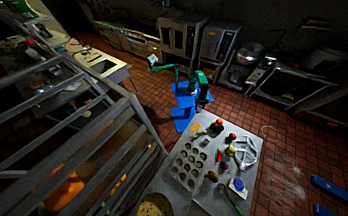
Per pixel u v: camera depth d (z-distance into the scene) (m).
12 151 1.897
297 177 1.533
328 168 1.587
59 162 0.220
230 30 1.729
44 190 0.266
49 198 0.448
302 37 1.764
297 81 2.217
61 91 1.536
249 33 2.122
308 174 1.550
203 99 0.750
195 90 1.452
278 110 2.239
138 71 3.270
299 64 1.658
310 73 1.598
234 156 0.939
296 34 1.779
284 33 1.771
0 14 3.955
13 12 1.581
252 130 1.988
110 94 2.697
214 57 2.161
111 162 0.467
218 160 0.897
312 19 1.487
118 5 3.582
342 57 1.366
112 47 4.368
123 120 0.383
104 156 0.655
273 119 2.114
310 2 1.500
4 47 2.571
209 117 1.190
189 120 2.147
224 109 2.301
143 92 2.702
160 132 2.026
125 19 3.566
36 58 2.133
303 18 1.620
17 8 1.240
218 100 2.459
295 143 1.822
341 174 1.537
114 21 3.546
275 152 1.746
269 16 1.812
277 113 2.195
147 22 3.160
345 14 1.414
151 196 0.745
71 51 2.318
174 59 3.123
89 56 2.134
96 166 0.623
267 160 1.677
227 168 0.851
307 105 1.833
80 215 0.499
